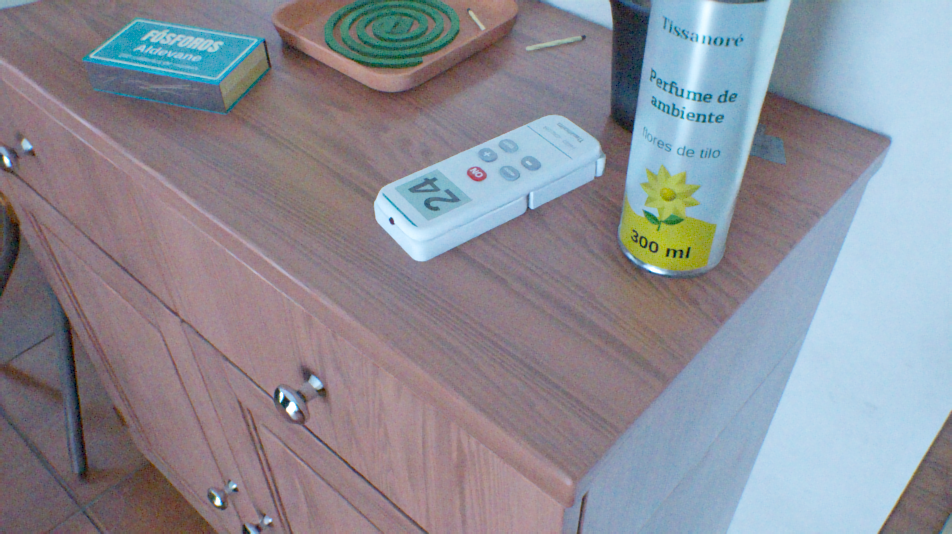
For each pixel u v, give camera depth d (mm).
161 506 1296
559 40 634
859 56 531
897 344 629
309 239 476
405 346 417
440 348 416
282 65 617
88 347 1090
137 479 1331
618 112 549
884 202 573
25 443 1383
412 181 480
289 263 462
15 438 1390
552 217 488
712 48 354
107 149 561
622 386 397
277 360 562
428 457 467
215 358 672
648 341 418
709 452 600
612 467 413
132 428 1208
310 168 525
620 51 518
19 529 1270
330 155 535
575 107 572
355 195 505
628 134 548
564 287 446
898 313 613
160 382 900
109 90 590
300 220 488
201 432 897
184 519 1279
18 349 1533
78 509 1295
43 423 1412
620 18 498
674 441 493
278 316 514
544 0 688
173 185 515
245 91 589
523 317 431
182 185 514
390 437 491
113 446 1377
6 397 1453
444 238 459
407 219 456
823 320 666
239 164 529
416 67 575
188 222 537
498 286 447
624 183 511
